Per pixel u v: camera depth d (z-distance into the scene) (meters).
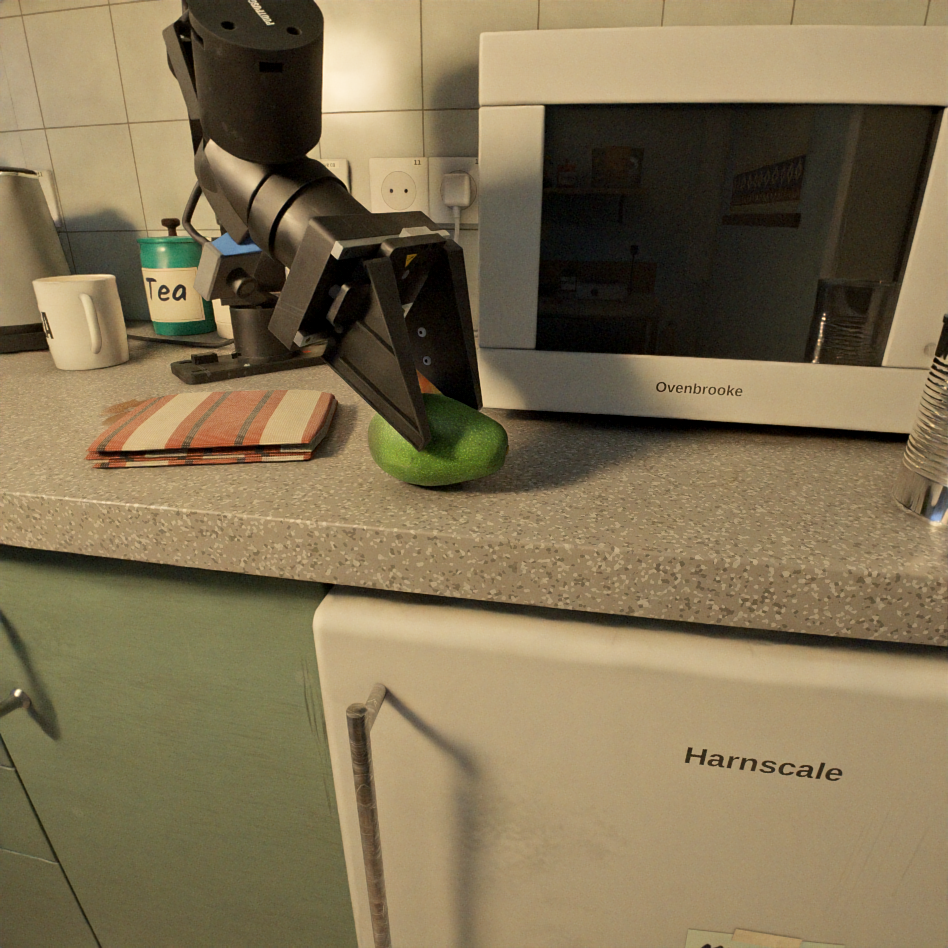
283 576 0.345
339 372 0.336
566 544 0.306
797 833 0.356
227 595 0.412
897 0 0.646
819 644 0.330
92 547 0.364
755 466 0.403
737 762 0.342
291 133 0.295
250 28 0.257
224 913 0.586
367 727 0.327
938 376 0.316
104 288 0.639
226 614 0.420
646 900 0.404
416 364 0.380
